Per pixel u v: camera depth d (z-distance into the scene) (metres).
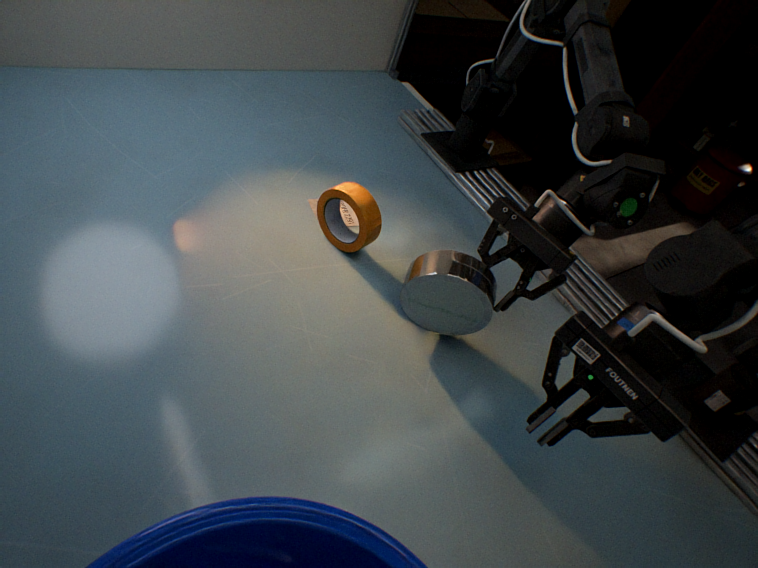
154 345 0.633
